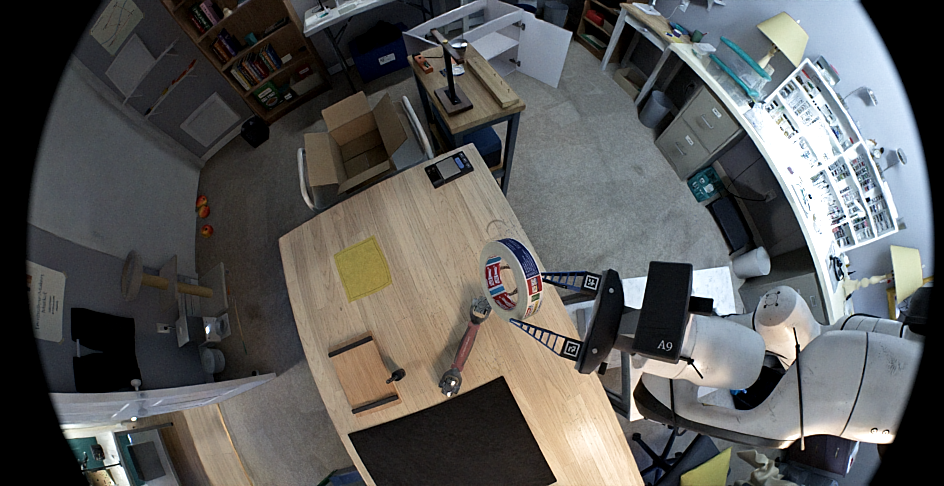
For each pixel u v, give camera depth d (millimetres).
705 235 1436
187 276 1278
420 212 672
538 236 1446
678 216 1475
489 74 789
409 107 755
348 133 826
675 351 121
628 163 1583
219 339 1247
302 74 1672
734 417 165
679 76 1461
